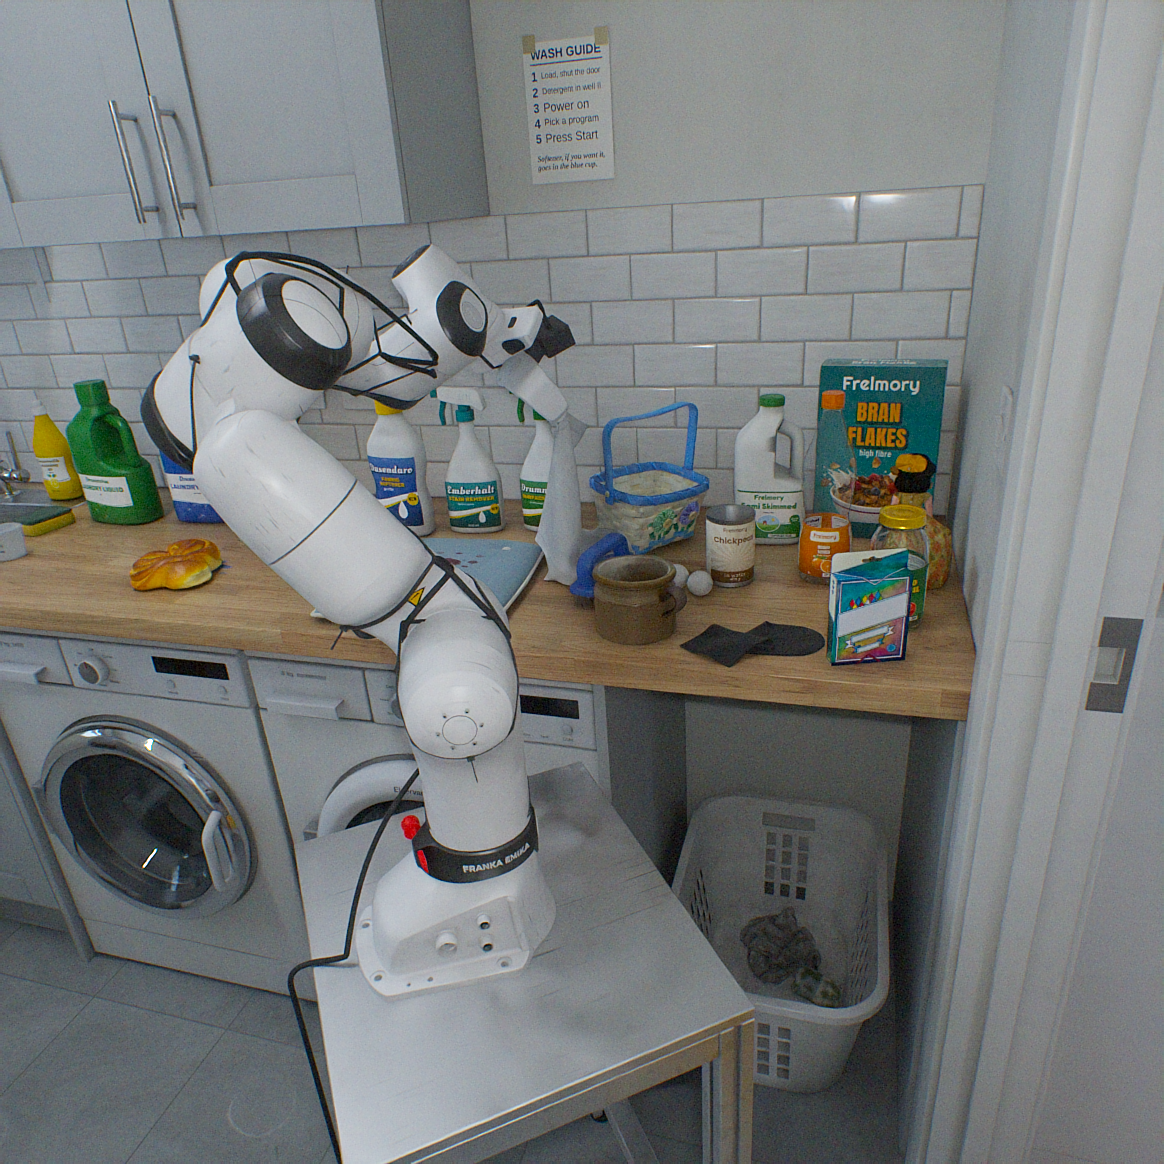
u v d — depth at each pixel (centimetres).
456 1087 80.4
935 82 130.3
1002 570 89.7
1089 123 71.5
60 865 182.7
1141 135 70.8
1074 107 71.9
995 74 127.8
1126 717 91.7
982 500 115.2
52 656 155.4
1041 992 108.6
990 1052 113.4
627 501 140.1
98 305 188.6
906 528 111.9
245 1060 167.7
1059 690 90.7
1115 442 79.6
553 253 156.2
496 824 88.1
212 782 155.1
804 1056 147.6
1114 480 80.9
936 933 123.4
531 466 156.6
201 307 83.2
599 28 139.6
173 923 179.7
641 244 151.2
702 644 116.6
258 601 140.5
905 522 111.7
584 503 174.8
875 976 145.8
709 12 134.8
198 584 147.0
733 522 129.3
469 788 84.8
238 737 150.8
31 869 183.3
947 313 142.1
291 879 162.7
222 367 73.8
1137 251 73.2
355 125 124.6
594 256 154.5
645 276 153.3
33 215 146.2
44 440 193.6
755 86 137.1
